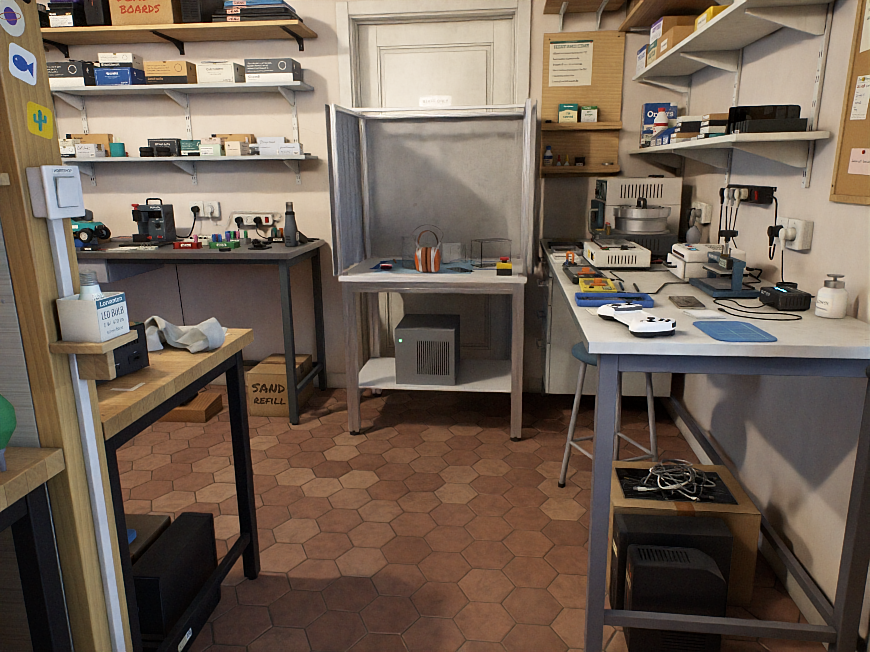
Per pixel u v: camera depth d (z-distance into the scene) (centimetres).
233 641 172.6
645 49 291.9
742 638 171.5
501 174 326.0
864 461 139.2
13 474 97.2
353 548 213.5
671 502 182.5
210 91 331.7
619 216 265.9
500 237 333.6
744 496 185.4
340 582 196.1
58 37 323.4
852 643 149.2
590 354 223.9
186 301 370.7
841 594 148.2
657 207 269.2
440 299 364.2
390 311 370.1
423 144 328.4
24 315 101.8
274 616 181.8
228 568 178.9
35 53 99.4
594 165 325.4
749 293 177.1
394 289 284.5
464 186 330.3
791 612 181.3
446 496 246.4
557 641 170.8
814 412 176.6
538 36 315.2
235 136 336.8
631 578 161.1
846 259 161.4
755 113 174.4
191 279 367.1
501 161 324.5
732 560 180.1
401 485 255.5
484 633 173.9
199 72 317.4
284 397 325.0
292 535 221.7
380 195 335.2
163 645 148.3
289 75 312.6
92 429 111.9
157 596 155.4
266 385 324.7
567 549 211.4
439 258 286.6
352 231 319.6
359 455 282.9
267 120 340.4
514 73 320.6
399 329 298.1
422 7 316.7
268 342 370.9
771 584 193.2
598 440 144.6
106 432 117.8
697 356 137.8
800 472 184.4
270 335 369.7
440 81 336.0
